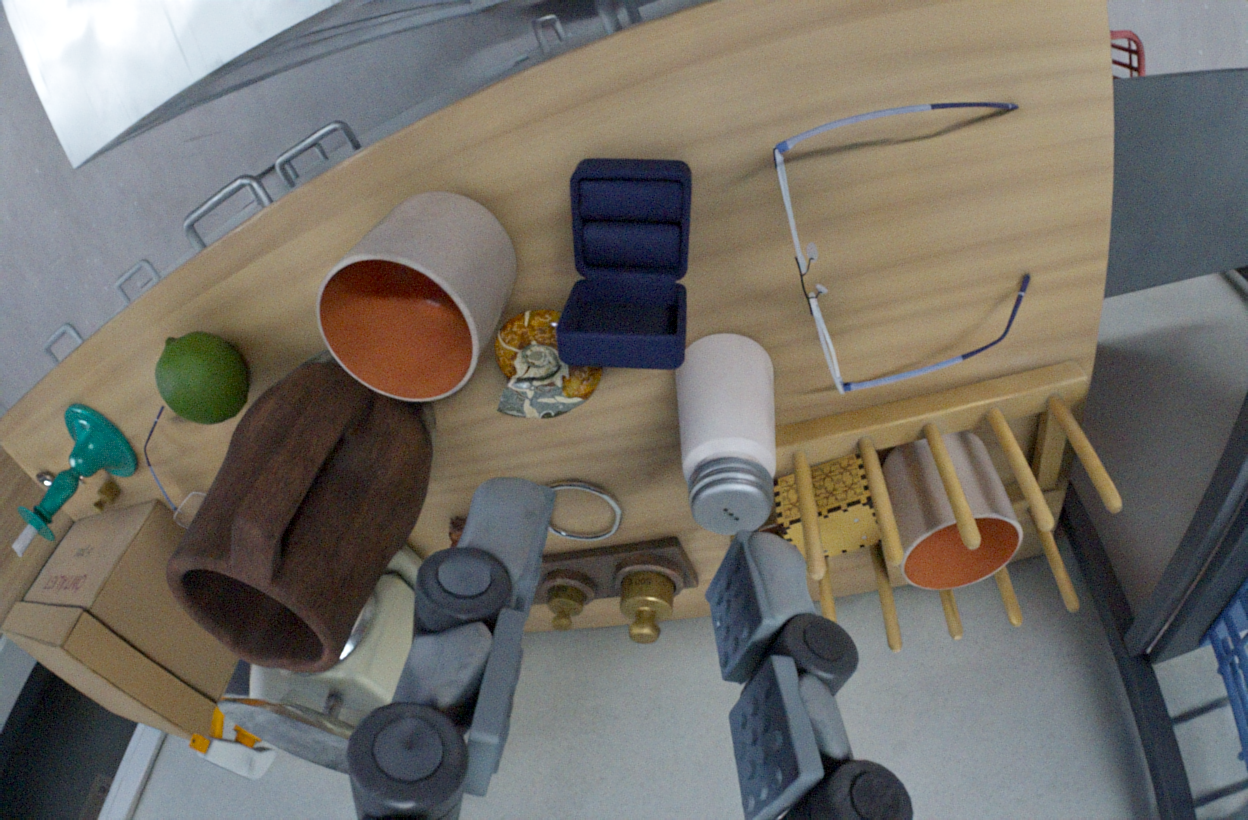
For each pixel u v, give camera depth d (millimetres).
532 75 242
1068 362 301
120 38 207
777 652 81
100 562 476
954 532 363
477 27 939
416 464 338
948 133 234
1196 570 236
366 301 288
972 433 341
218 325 357
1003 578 334
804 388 343
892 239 274
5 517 1284
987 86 215
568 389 332
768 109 241
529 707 530
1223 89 370
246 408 410
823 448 347
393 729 52
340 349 262
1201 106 393
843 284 295
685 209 257
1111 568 365
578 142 261
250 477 268
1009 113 221
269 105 1048
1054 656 371
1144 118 424
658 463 399
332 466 290
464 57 978
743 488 247
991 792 321
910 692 408
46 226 1269
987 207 254
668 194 254
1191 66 730
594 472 411
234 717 417
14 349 1660
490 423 390
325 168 511
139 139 1095
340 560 275
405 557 493
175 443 456
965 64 211
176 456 469
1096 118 211
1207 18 651
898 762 370
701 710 469
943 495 306
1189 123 409
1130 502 427
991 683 382
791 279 297
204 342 334
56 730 2227
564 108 251
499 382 365
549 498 95
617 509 427
